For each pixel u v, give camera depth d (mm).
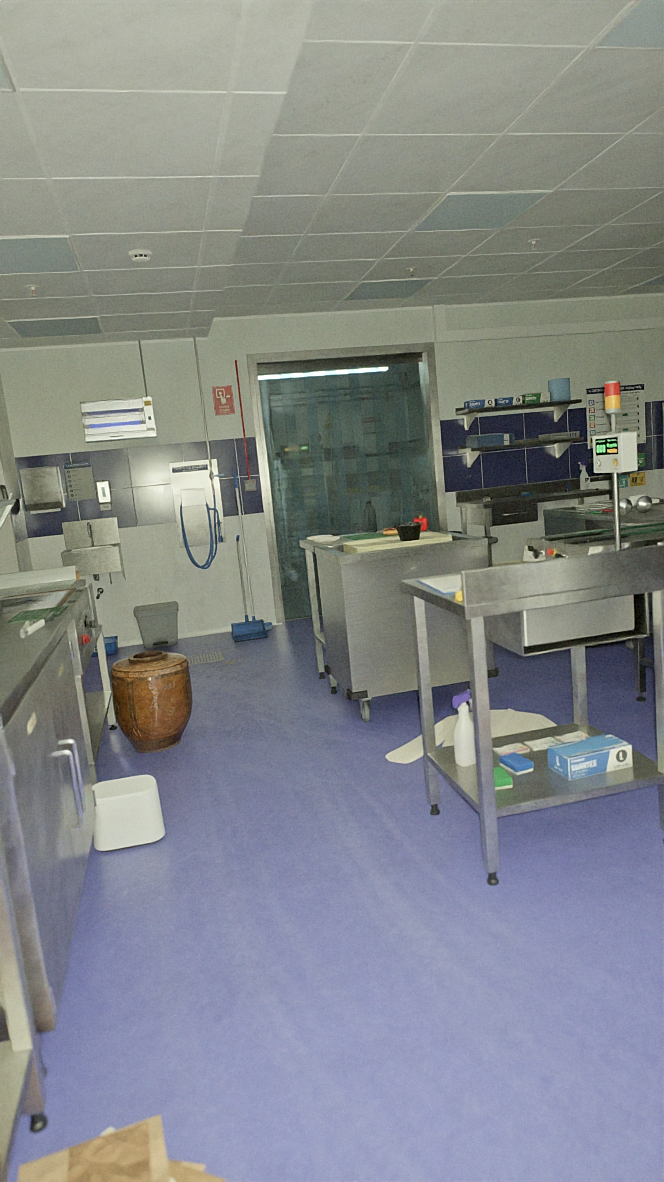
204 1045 1786
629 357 7106
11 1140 1349
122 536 6274
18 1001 1541
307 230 4179
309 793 3112
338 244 4505
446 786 3051
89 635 3403
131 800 2765
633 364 7126
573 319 6927
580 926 2086
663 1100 1520
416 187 3693
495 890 2296
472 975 1933
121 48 2031
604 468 3030
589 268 5779
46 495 5973
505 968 1947
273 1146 1502
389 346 6564
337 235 4329
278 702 4388
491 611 2164
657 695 2394
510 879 2347
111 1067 1748
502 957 1990
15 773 1579
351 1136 1507
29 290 4299
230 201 3222
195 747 3782
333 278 5299
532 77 2720
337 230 4238
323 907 2295
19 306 4635
